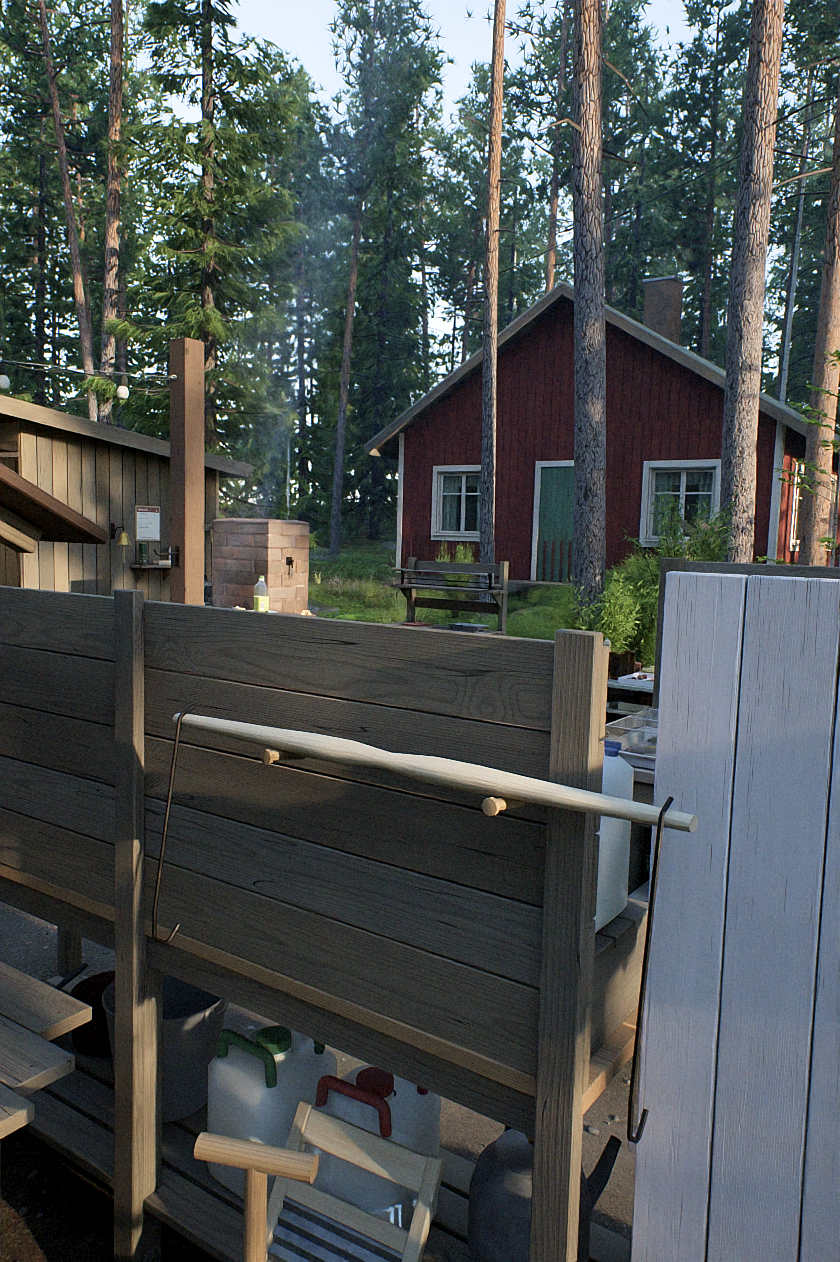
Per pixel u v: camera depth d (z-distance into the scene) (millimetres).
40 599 1897
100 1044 2316
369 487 34154
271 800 1557
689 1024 1240
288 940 1557
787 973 1162
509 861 1296
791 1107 1171
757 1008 1186
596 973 1339
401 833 1403
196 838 1673
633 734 3139
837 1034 1133
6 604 1968
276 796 1550
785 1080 1173
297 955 1547
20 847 2002
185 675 1660
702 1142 1242
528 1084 1303
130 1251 1825
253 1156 1100
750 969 1188
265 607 5830
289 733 1417
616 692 5216
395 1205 1675
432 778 1251
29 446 7386
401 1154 1612
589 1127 2443
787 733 1140
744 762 1173
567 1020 1232
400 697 1386
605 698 1210
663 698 1227
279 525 6345
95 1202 2138
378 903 1439
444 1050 1384
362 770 1438
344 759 1342
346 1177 1688
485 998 1336
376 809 1428
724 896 1202
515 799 1198
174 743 1539
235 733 1475
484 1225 1576
